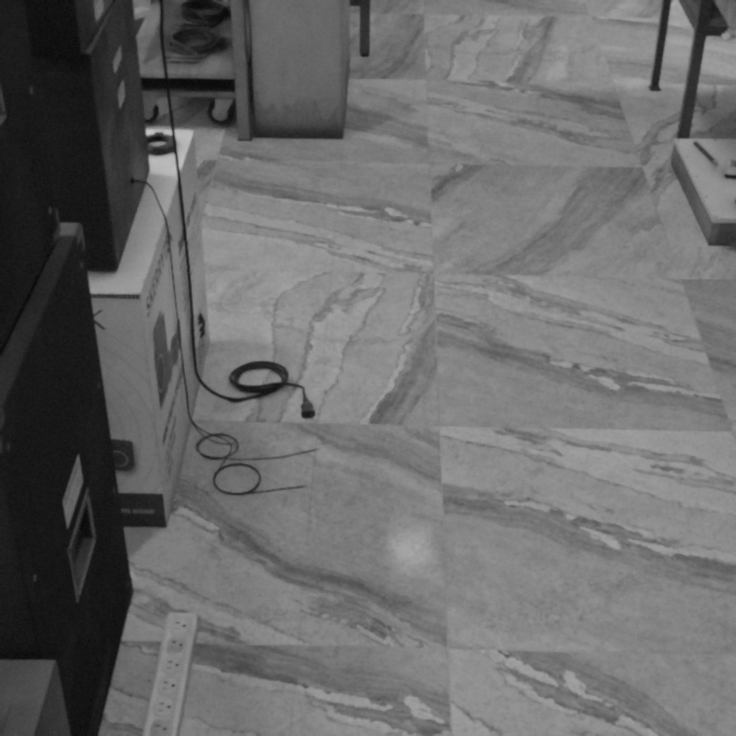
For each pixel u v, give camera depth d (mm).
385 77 4063
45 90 1897
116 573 2035
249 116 3626
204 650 2087
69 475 1719
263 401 2646
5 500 1440
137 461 2233
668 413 2626
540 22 4482
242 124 3640
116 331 2073
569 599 2190
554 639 2115
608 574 2241
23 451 1498
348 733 1953
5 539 1475
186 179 2457
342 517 2356
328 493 2410
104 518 1940
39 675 1424
